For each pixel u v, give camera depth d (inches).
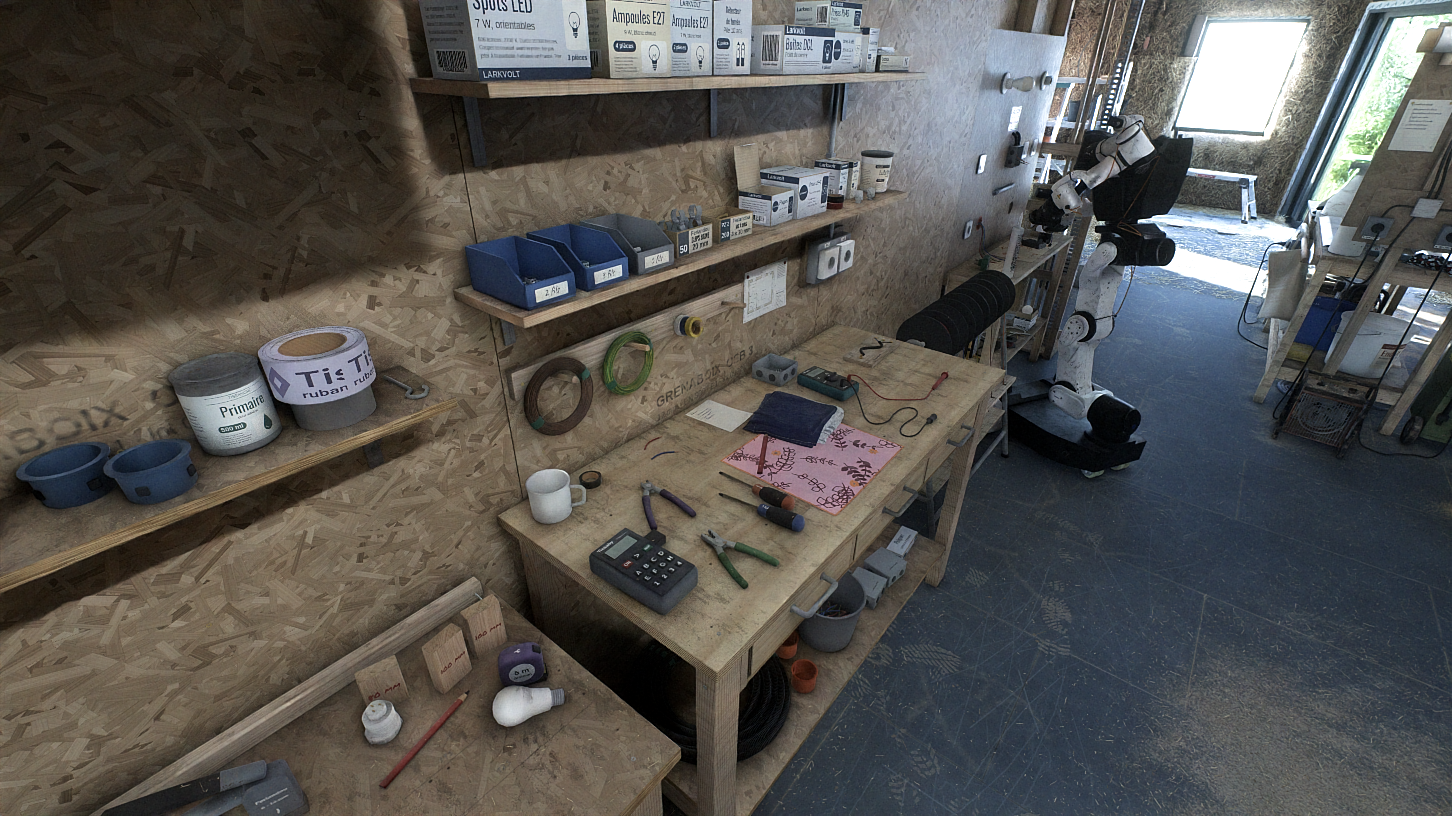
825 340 82.88
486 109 39.83
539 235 44.48
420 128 37.11
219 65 29.31
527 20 33.64
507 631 45.99
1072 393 115.28
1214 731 71.51
